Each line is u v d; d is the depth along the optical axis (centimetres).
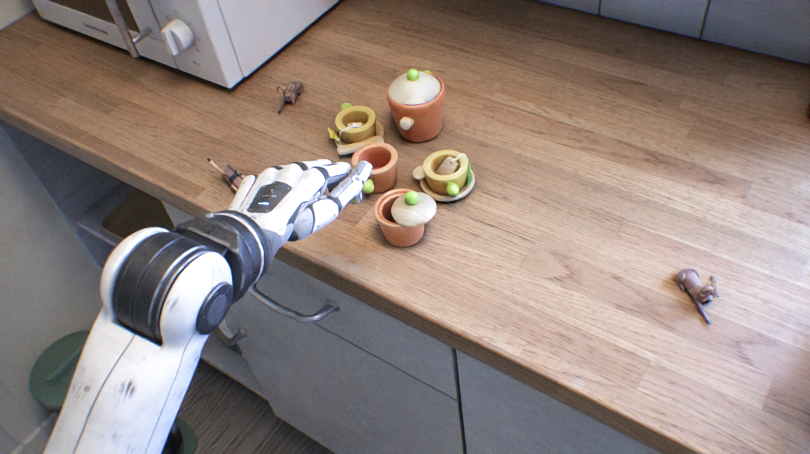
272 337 115.1
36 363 148.0
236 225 50.4
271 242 52.8
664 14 99.9
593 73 97.2
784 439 60.6
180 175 92.1
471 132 91.7
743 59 95.7
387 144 85.7
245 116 99.1
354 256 79.6
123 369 43.9
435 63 102.7
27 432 160.4
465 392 85.9
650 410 63.6
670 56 97.9
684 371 65.8
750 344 67.0
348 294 80.4
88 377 44.1
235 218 51.3
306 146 93.3
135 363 44.1
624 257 75.5
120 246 44.5
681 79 94.3
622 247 76.4
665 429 62.3
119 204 146.8
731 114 88.7
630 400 64.5
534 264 76.1
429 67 102.2
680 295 71.5
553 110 92.9
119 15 97.1
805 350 66.0
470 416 90.1
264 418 167.8
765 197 79.0
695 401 63.8
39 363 147.6
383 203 78.9
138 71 109.6
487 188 84.6
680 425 62.4
